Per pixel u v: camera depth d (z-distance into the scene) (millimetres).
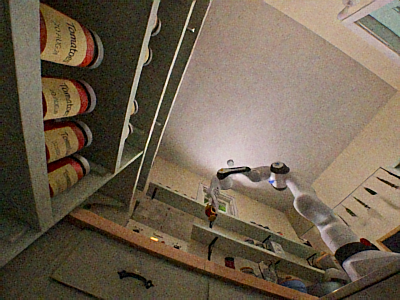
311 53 1388
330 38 1277
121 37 389
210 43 1455
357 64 1374
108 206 1091
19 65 168
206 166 2069
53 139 299
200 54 1508
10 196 278
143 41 389
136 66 417
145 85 716
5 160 235
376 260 353
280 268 1237
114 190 1041
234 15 1333
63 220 455
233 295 460
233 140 1870
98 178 546
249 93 1618
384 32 989
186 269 483
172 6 570
